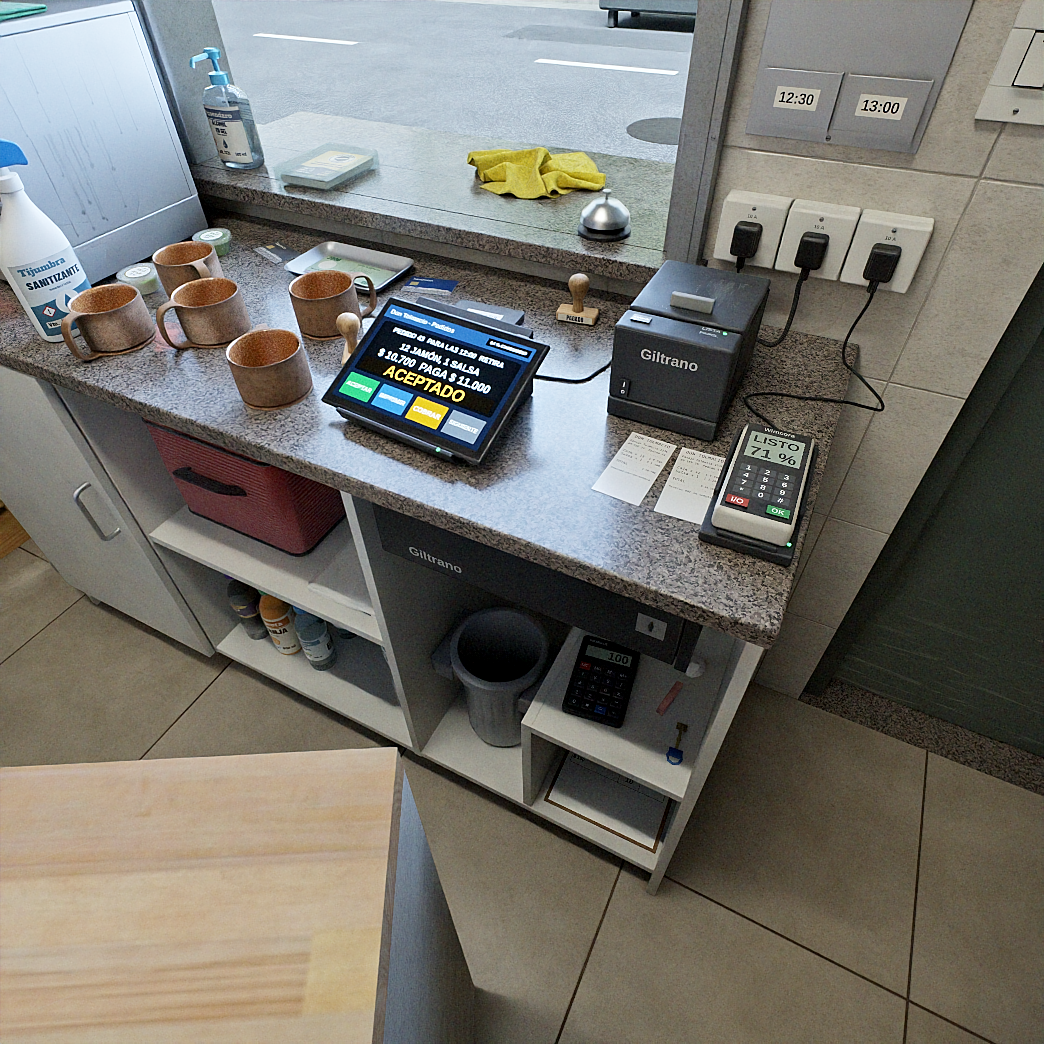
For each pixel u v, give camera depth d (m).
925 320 0.903
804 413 0.844
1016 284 0.829
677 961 1.188
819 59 0.772
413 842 0.563
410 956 0.522
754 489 0.678
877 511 1.128
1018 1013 1.128
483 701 1.220
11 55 0.911
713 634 1.157
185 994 0.398
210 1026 0.387
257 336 0.884
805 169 0.853
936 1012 1.131
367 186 1.224
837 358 0.933
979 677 1.372
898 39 0.730
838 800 1.384
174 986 0.401
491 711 1.238
